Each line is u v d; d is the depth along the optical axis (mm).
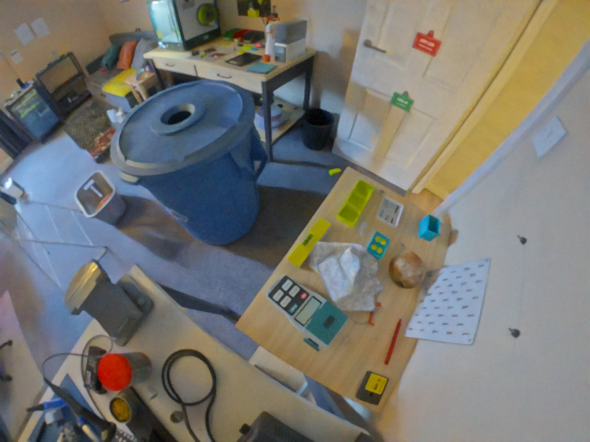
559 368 108
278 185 1696
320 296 480
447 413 222
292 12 1164
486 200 459
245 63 1139
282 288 484
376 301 499
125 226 1495
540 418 93
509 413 133
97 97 2417
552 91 243
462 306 347
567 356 106
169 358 374
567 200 190
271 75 1108
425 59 859
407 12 712
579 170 172
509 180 379
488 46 604
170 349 389
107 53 2137
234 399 350
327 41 1244
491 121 977
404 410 314
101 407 301
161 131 748
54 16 1397
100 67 2339
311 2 1043
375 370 421
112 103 2193
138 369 318
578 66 158
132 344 384
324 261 522
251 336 457
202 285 1321
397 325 463
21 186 1670
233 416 333
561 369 105
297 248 544
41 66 1699
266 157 996
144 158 698
